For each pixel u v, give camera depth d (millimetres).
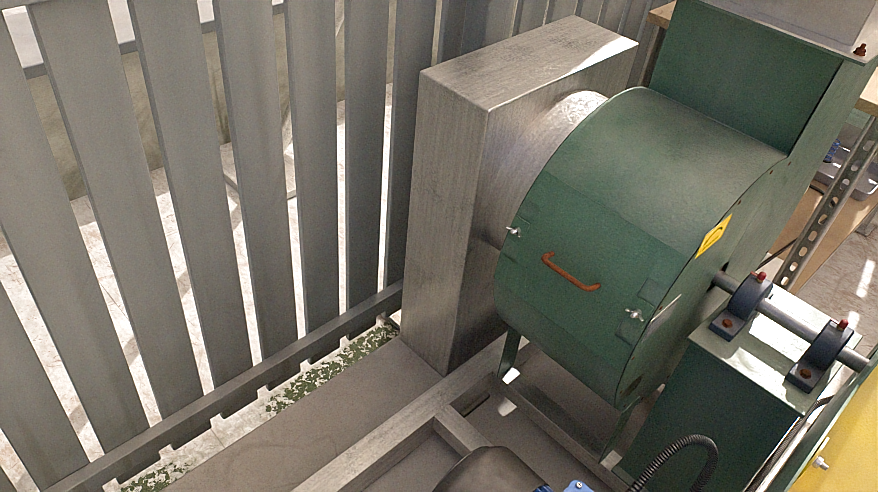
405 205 1548
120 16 2108
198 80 992
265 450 1233
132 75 2088
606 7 1709
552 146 1030
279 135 1162
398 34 1241
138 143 978
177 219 1114
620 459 1190
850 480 749
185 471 1506
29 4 756
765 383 926
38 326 1778
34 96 1916
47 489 1221
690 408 1033
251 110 1090
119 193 1001
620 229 878
